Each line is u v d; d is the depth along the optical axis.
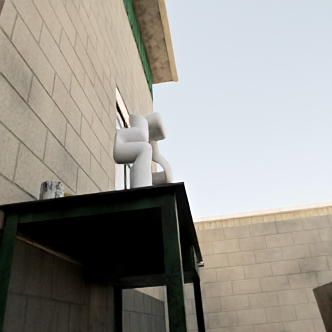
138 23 5.608
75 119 1.994
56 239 1.457
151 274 1.698
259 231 4.708
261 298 4.281
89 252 1.766
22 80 1.397
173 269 0.944
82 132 2.090
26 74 1.440
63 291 1.515
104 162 2.505
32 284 1.259
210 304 4.351
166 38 5.907
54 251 1.485
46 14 1.744
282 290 4.286
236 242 4.688
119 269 1.728
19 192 1.261
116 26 3.715
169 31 5.770
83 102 2.191
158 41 6.005
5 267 1.030
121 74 3.638
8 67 1.295
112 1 3.670
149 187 1.039
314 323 4.034
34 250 1.311
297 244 4.532
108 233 1.458
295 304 4.179
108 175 2.569
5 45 1.290
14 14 1.391
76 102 2.052
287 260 4.457
